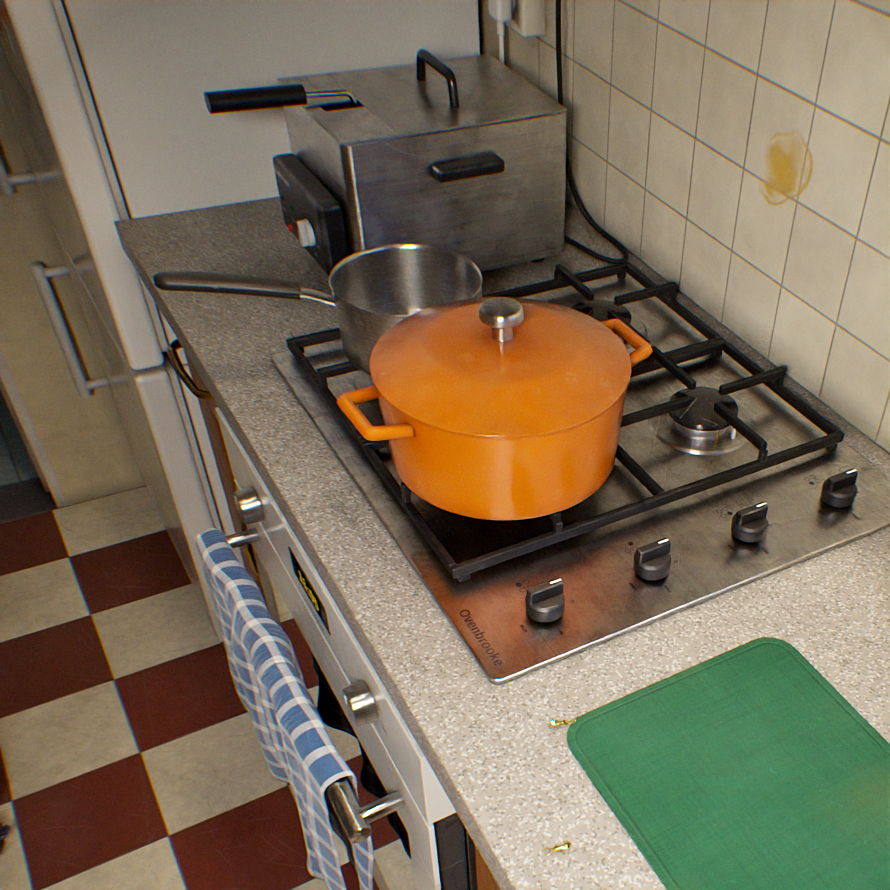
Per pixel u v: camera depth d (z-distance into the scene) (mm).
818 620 957
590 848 767
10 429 2584
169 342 1623
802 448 1113
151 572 2246
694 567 992
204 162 1488
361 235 1270
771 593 980
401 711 890
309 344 1226
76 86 1360
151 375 1641
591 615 937
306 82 1322
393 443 959
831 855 772
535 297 1364
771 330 1264
